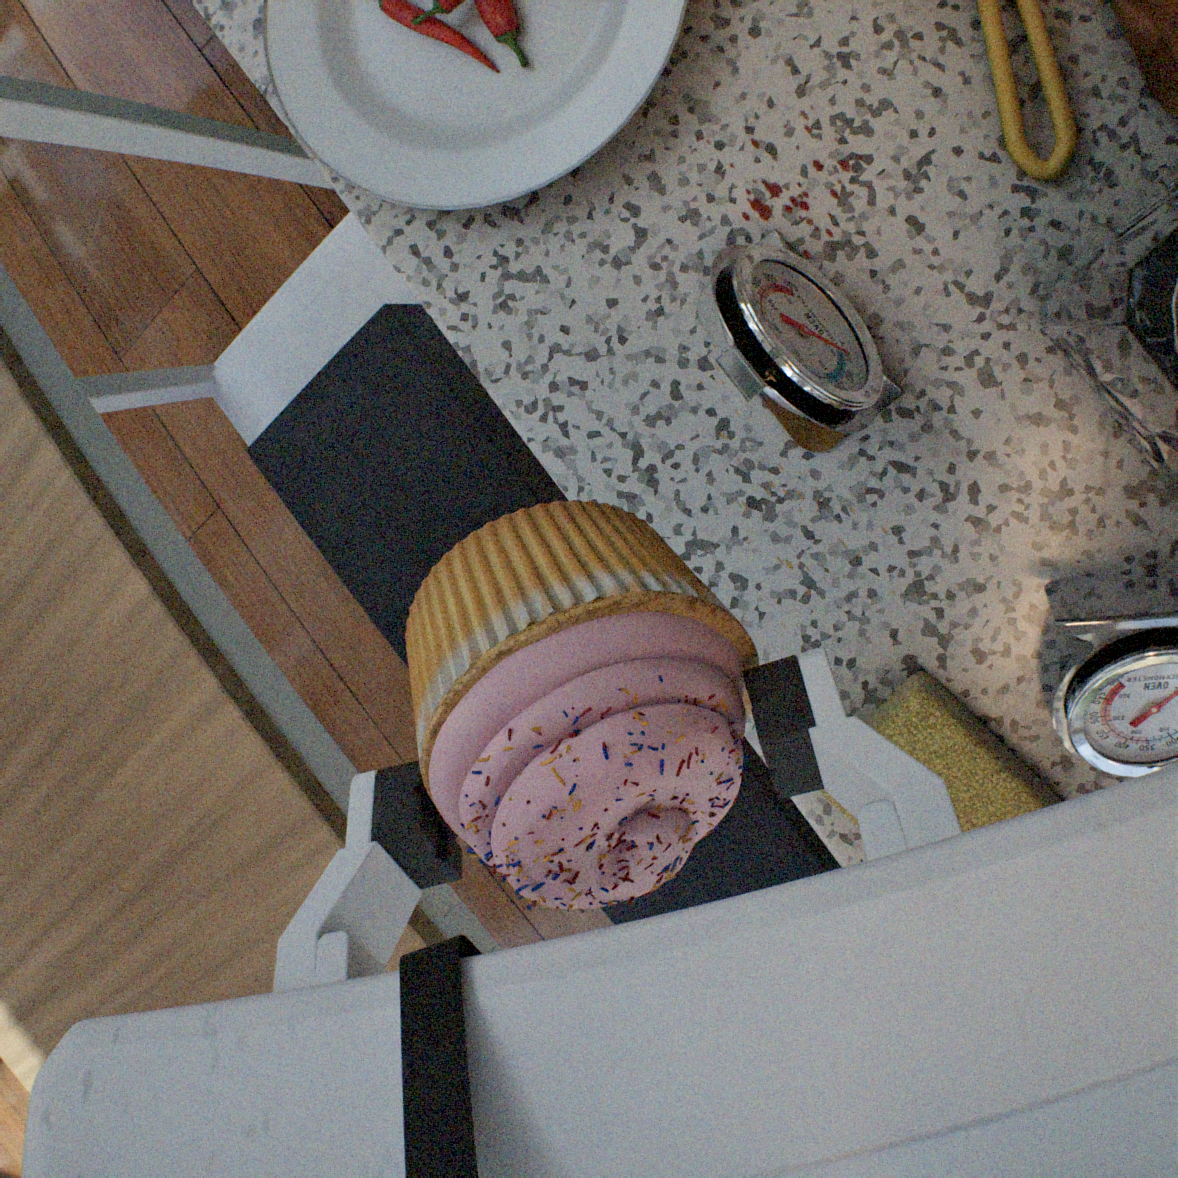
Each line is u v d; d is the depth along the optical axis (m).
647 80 0.332
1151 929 0.112
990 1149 0.104
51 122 0.622
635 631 0.160
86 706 0.477
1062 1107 0.104
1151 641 0.308
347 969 0.154
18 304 0.480
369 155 0.368
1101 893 0.118
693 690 0.162
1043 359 0.334
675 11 0.323
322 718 1.495
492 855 0.168
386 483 1.095
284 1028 0.141
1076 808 0.128
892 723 0.351
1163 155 0.305
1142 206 0.311
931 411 0.349
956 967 0.118
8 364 0.448
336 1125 0.128
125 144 0.708
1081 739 0.333
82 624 0.465
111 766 0.481
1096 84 0.305
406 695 1.444
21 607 0.475
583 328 0.377
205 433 1.441
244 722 0.448
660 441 0.379
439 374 1.049
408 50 0.364
